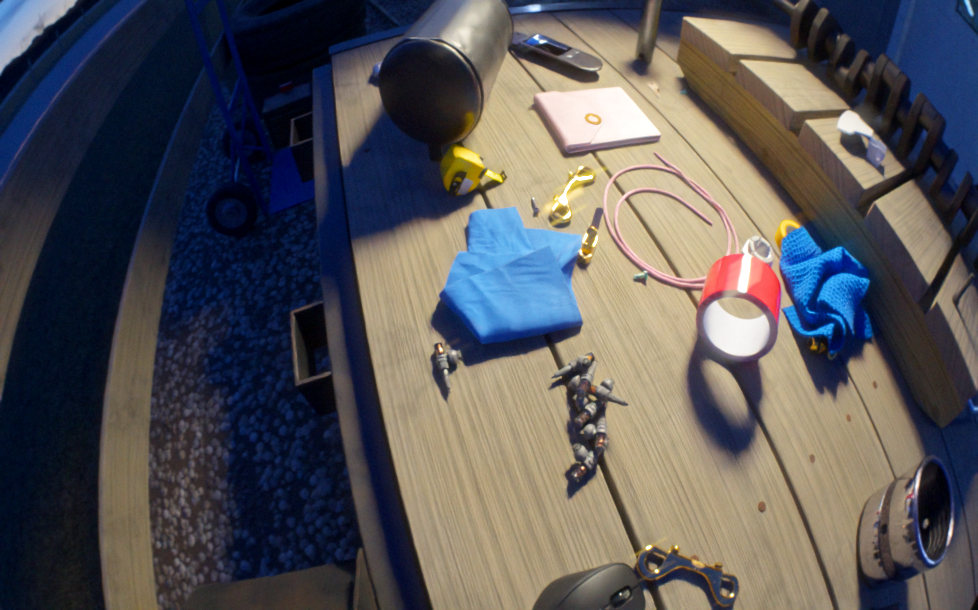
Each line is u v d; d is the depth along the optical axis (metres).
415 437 0.375
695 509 0.326
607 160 0.584
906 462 0.301
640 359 0.412
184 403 0.967
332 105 0.764
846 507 0.295
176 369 1.025
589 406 0.375
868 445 0.327
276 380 1.017
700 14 1.029
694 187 0.550
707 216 0.524
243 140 1.428
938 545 0.167
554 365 0.412
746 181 0.571
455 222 0.519
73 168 0.471
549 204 0.534
